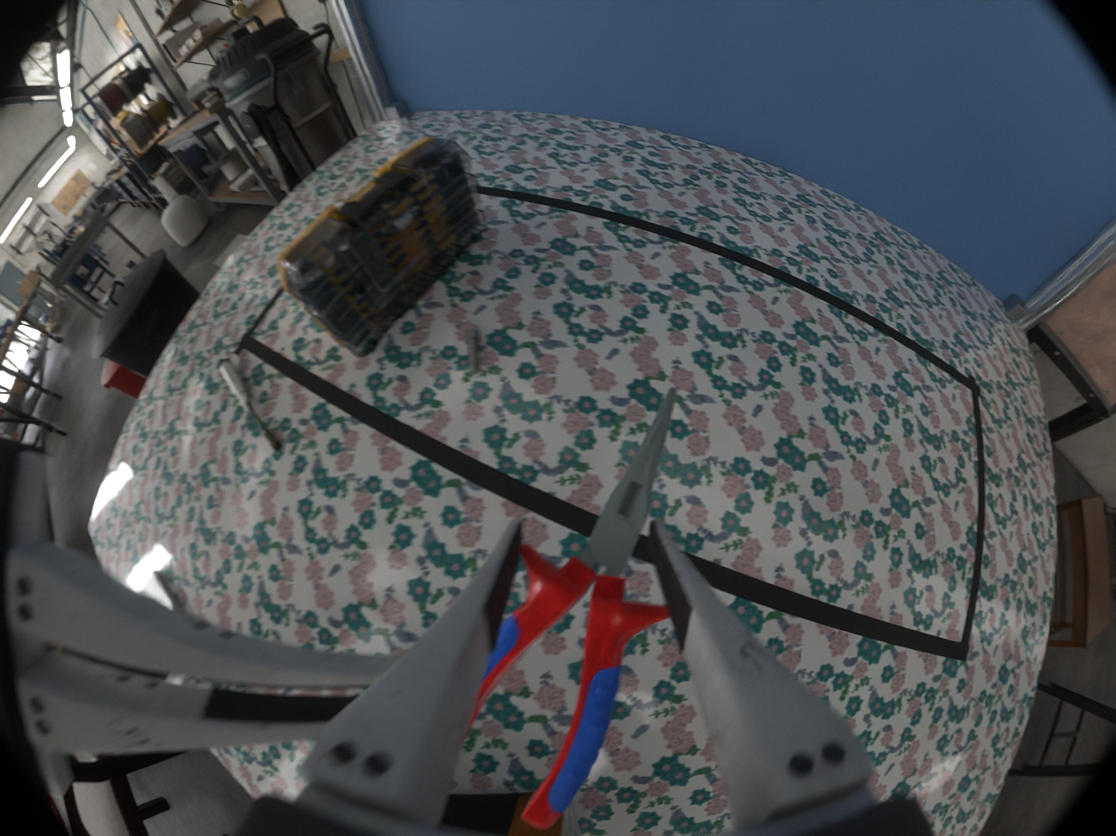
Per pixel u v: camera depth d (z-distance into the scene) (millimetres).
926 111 227
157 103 1236
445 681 58
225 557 274
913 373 308
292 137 968
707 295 355
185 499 300
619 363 329
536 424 312
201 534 284
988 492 243
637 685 227
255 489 302
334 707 68
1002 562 208
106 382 840
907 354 318
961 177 263
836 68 263
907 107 243
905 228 404
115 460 331
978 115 171
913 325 333
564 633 247
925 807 113
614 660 107
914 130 264
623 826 175
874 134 313
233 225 1825
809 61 277
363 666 75
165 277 750
